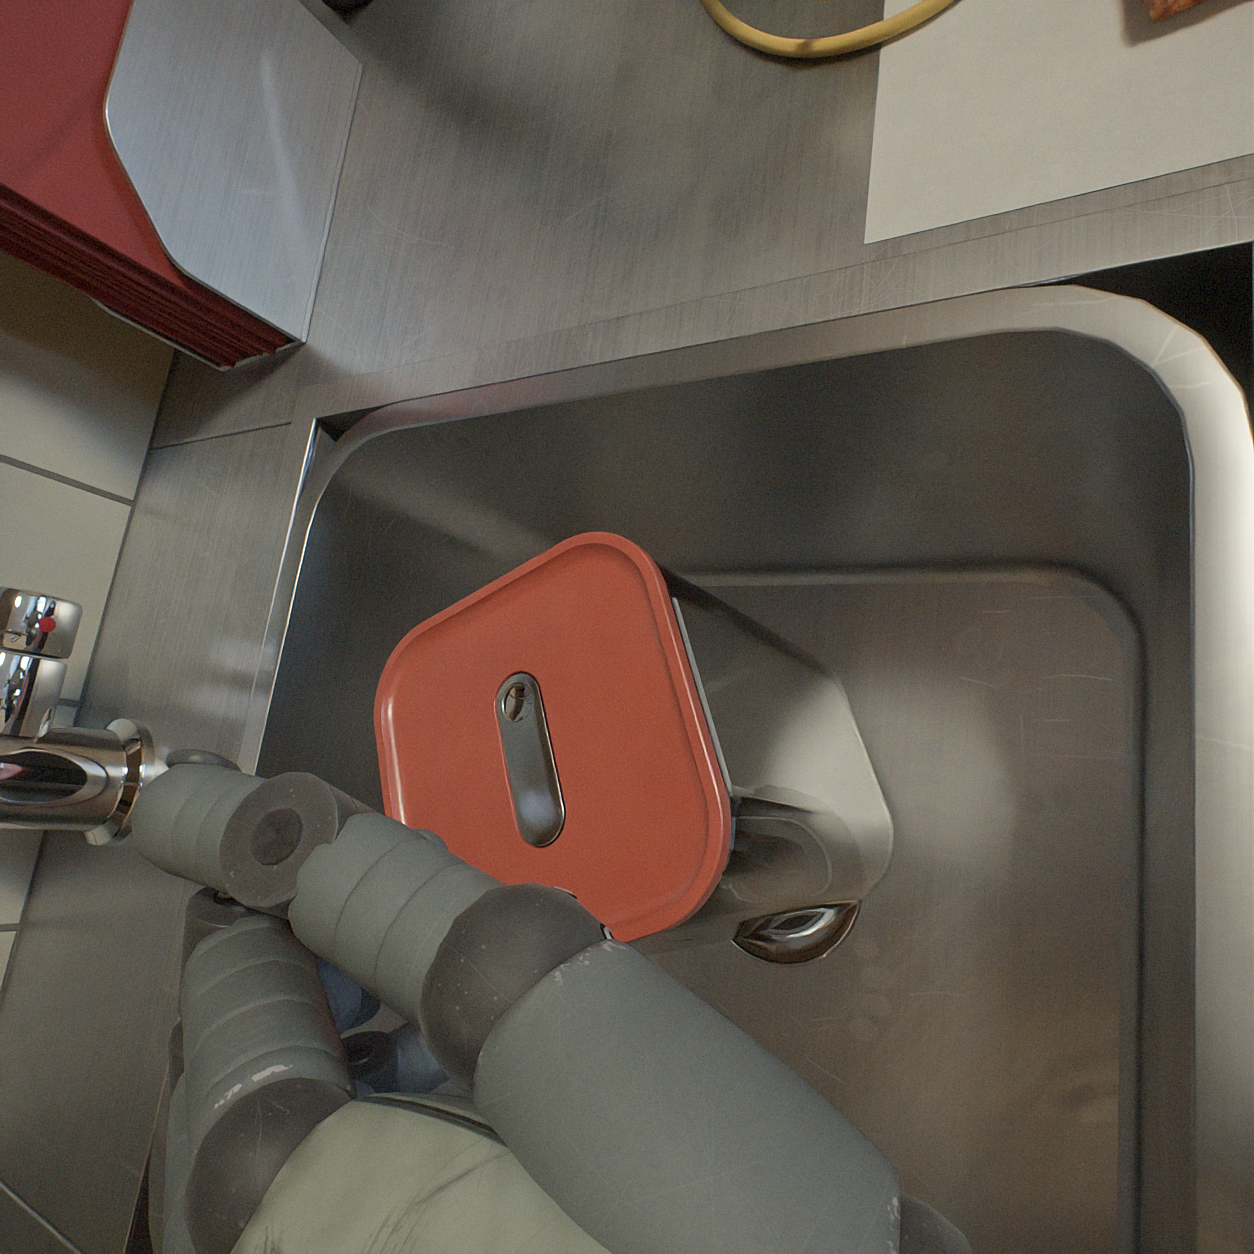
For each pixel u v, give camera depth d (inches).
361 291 13.83
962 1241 2.80
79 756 12.92
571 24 12.61
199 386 16.00
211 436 15.34
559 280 11.34
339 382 13.41
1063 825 12.26
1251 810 6.01
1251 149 7.12
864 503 12.13
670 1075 2.88
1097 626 12.67
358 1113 3.07
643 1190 2.61
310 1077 3.43
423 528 14.52
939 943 12.75
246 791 4.28
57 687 12.86
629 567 9.26
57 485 15.04
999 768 12.91
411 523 14.31
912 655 14.04
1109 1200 10.94
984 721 13.19
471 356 11.82
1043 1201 11.30
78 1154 12.22
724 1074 2.92
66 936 13.79
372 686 13.92
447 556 15.11
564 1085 2.89
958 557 13.50
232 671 13.13
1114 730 12.22
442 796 9.92
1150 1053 9.42
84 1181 11.99
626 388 10.17
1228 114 7.29
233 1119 3.14
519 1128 2.88
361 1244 2.64
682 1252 2.50
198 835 4.18
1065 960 11.84
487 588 10.16
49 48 11.43
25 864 14.65
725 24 10.62
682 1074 2.89
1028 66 8.41
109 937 13.14
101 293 13.28
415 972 3.49
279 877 3.88
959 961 12.55
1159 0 7.57
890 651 14.26
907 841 13.36
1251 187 7.00
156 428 16.52
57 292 15.01
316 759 13.04
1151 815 10.19
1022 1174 11.50
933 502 11.71
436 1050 3.39
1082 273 7.58
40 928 14.28
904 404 9.40
